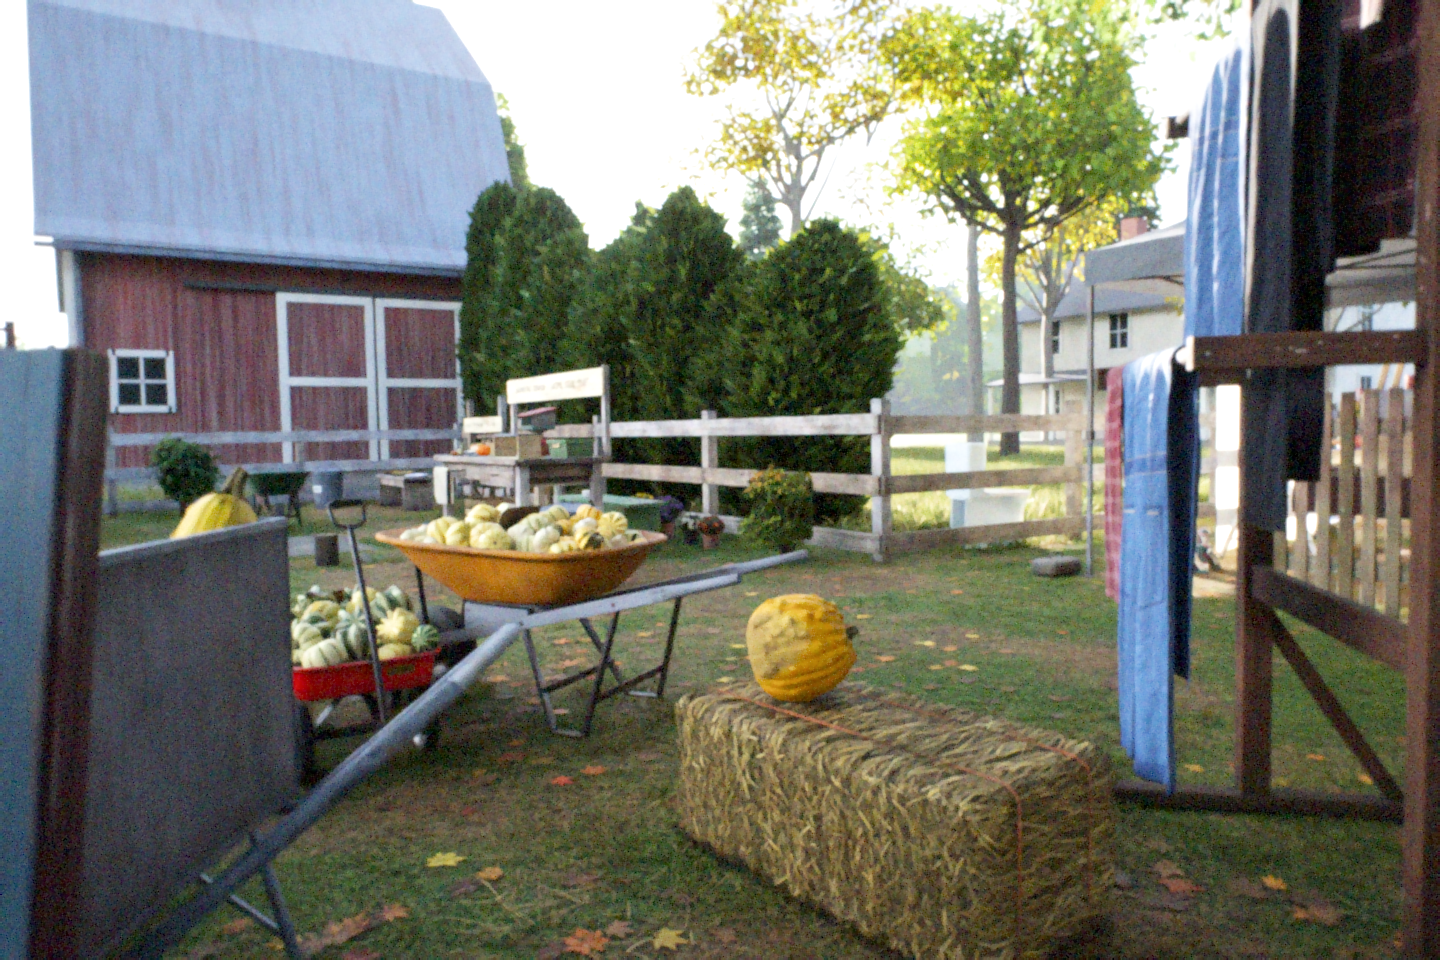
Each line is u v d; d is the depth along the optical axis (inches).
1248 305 68.09
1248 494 69.29
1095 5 183.99
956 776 68.54
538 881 83.18
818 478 293.10
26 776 32.01
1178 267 219.99
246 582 62.59
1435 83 58.13
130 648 50.30
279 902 66.64
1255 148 66.93
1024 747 74.07
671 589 114.96
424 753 114.85
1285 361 60.91
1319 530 192.80
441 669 143.83
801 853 77.39
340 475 522.16
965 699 136.06
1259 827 91.79
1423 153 59.58
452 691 44.84
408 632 113.41
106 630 48.38
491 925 76.00
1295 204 63.33
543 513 140.28
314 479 518.31
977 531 291.45
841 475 283.93
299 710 107.50
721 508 431.02
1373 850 85.77
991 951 64.45
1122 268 231.75
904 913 68.54
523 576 123.37
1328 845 87.44
